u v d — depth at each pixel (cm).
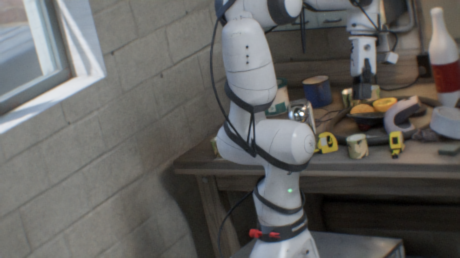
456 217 334.5
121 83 300.0
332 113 317.4
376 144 281.8
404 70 328.2
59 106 278.7
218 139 253.4
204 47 333.8
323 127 306.9
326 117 315.1
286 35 349.1
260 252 252.3
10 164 263.6
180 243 322.2
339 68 340.3
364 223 354.3
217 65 339.6
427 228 341.8
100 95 292.4
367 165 272.8
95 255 289.8
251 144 246.5
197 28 330.8
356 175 275.7
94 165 290.0
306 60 348.7
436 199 342.1
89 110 288.6
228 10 246.2
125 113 301.3
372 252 258.9
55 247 276.7
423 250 352.1
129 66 303.0
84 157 286.7
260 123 247.9
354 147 275.9
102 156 292.9
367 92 279.3
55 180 277.1
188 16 326.9
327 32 340.5
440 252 348.8
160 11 315.2
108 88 295.3
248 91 241.6
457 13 310.9
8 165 263.0
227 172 298.2
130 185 302.8
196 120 329.8
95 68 296.2
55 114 277.4
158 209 313.4
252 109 242.5
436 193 271.3
